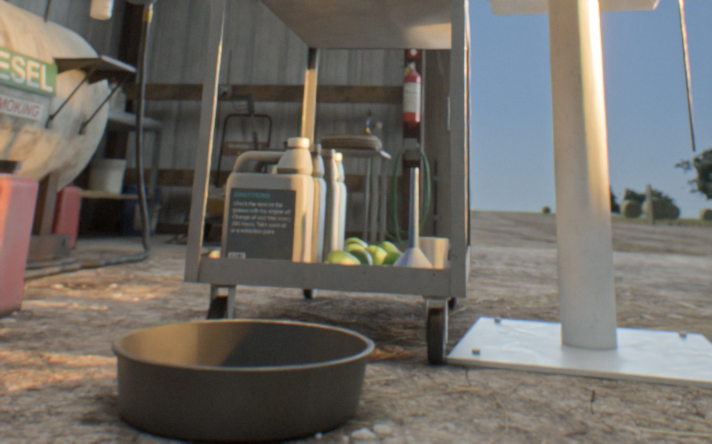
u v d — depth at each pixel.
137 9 6.198
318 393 0.899
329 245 1.697
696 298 2.585
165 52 6.193
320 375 0.901
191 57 6.148
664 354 1.448
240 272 1.380
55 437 0.859
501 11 1.968
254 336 1.200
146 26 3.686
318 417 0.899
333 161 1.782
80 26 5.665
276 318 1.799
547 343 1.523
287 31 6.112
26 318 1.669
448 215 5.520
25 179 1.761
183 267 3.051
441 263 1.539
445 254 1.552
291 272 1.366
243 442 0.857
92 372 1.182
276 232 1.428
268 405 0.865
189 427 0.857
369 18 2.030
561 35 1.682
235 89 5.789
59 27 3.594
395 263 1.423
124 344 1.032
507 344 1.495
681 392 1.191
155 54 6.201
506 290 2.620
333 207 1.728
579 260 1.527
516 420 0.998
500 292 2.549
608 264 1.531
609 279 1.523
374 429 0.933
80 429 0.892
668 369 1.308
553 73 1.685
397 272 1.337
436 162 5.631
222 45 6.132
